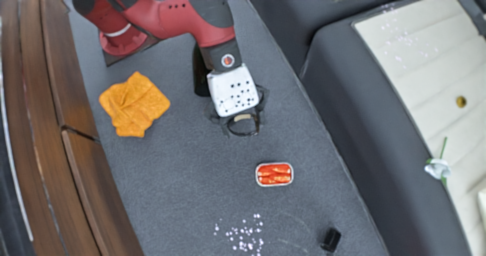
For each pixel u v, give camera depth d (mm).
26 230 371
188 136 887
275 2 657
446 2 560
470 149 484
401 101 506
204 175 860
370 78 516
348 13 580
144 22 532
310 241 809
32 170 482
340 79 544
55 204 513
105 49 942
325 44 547
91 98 926
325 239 806
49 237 445
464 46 533
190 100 912
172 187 854
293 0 577
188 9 510
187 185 854
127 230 760
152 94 918
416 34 539
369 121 516
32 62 625
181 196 848
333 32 540
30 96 569
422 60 526
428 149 483
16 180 420
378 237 791
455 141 483
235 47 536
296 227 820
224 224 827
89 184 668
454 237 443
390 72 521
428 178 470
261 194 844
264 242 813
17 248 343
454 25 544
